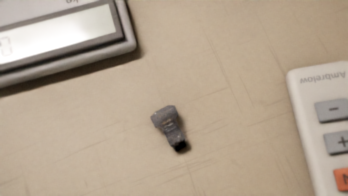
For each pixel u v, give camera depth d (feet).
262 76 1.296
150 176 1.227
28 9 1.342
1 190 1.239
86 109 1.295
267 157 1.225
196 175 1.221
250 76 1.298
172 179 1.221
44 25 1.303
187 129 1.261
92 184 1.229
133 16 1.377
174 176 1.223
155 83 1.307
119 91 1.306
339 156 1.161
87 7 1.315
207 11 1.368
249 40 1.332
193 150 1.242
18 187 1.239
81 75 1.327
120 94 1.303
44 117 1.294
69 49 1.278
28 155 1.264
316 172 1.156
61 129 1.281
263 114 1.262
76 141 1.268
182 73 1.312
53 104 1.305
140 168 1.235
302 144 1.205
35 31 1.299
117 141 1.261
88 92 1.310
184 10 1.373
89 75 1.326
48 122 1.289
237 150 1.235
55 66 1.290
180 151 1.243
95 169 1.241
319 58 1.303
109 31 1.287
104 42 1.281
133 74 1.319
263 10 1.359
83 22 1.300
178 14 1.370
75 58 1.289
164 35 1.352
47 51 1.280
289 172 1.211
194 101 1.284
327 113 1.182
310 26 1.334
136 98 1.297
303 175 1.206
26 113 1.301
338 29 1.327
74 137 1.272
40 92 1.318
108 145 1.259
